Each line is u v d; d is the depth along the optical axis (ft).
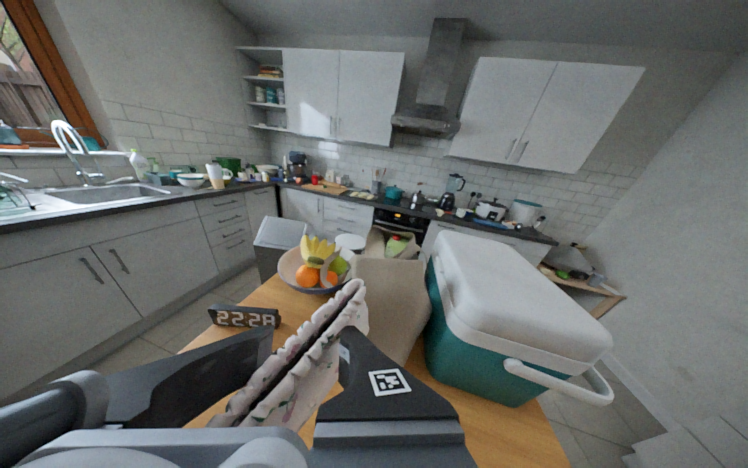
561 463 0.931
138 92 3.858
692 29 3.388
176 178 4.275
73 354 2.783
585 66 3.736
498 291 0.960
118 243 2.982
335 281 1.721
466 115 4.650
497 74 4.160
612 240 5.221
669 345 3.739
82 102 3.535
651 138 4.585
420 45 5.044
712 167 3.726
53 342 2.574
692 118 4.176
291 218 6.798
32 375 2.461
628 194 5.098
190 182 4.040
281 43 5.943
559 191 5.607
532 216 5.337
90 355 3.092
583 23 3.708
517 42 4.517
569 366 0.839
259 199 5.713
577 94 3.944
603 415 3.580
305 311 1.569
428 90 4.841
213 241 4.582
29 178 2.928
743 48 3.556
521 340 0.849
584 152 4.327
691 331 3.511
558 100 4.068
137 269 3.294
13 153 2.716
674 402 3.499
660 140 4.555
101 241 2.798
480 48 4.746
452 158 6.028
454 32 4.239
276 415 0.318
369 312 1.095
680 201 4.073
